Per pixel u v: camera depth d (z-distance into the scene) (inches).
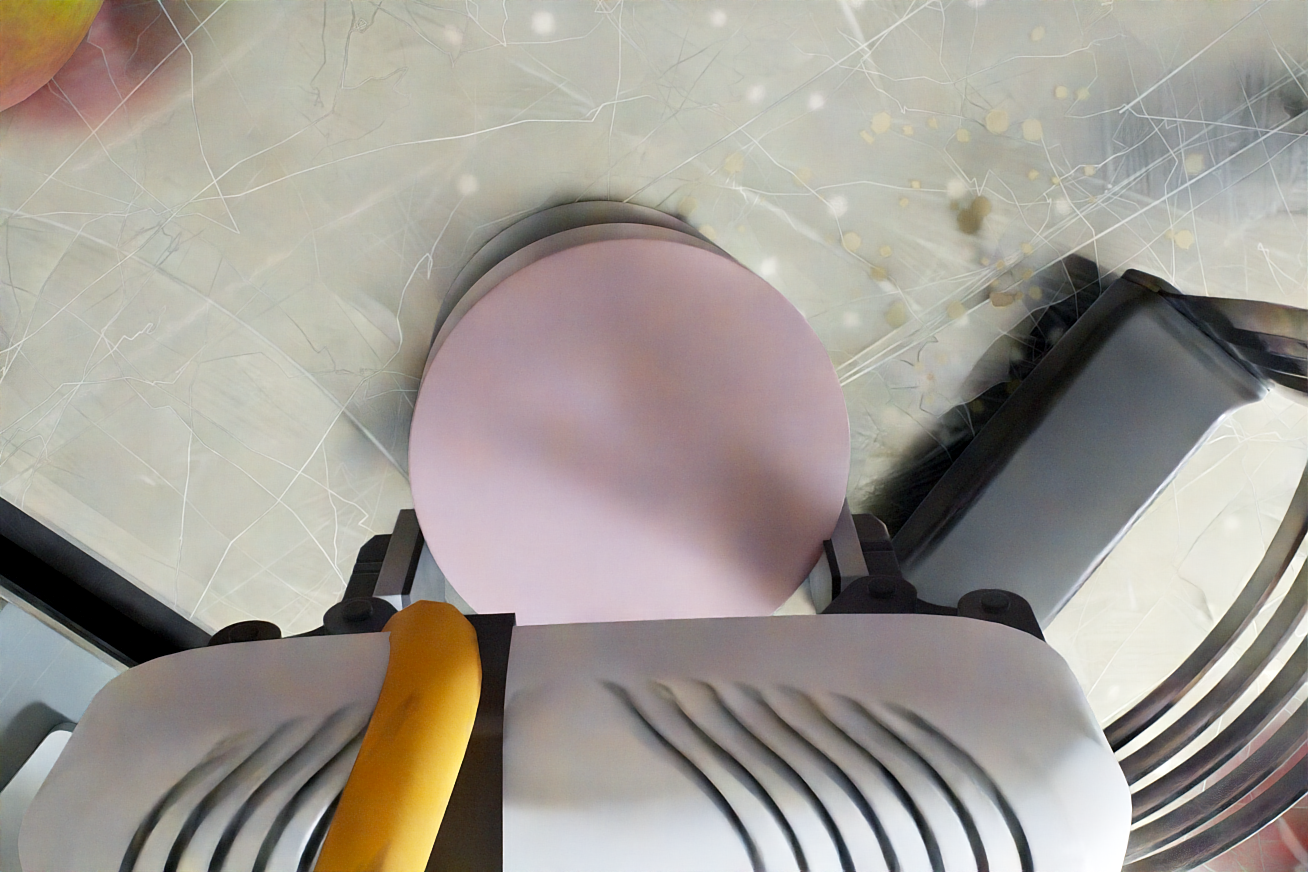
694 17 13.04
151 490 13.48
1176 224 13.98
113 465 13.39
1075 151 13.71
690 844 4.50
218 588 13.76
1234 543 14.83
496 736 4.52
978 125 13.55
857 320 13.85
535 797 4.48
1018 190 13.73
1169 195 13.91
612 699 4.69
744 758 4.51
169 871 4.63
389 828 4.09
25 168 12.71
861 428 14.10
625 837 4.49
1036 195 13.76
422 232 13.21
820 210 13.57
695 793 4.48
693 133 13.28
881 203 13.62
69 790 4.56
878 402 14.06
